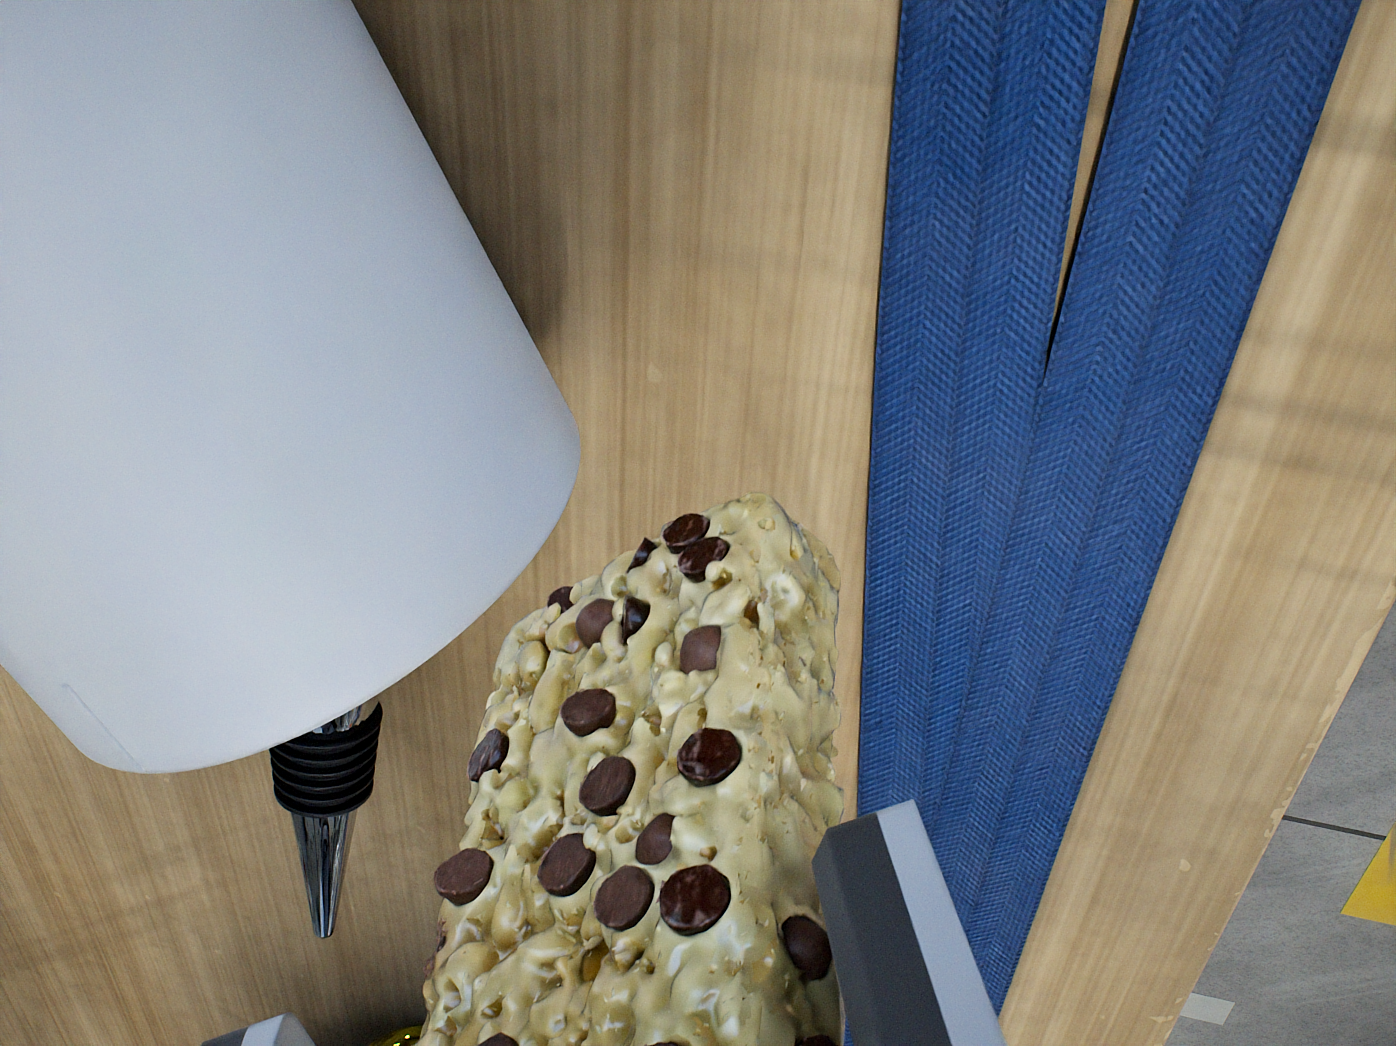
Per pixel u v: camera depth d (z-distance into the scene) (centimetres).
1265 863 142.8
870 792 27.1
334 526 15.8
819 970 10.8
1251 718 23.8
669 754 12.3
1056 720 24.6
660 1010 10.3
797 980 10.6
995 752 25.5
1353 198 17.8
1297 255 18.5
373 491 16.0
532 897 12.4
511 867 12.8
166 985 40.1
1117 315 19.4
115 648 15.9
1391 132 17.2
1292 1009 156.9
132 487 14.8
